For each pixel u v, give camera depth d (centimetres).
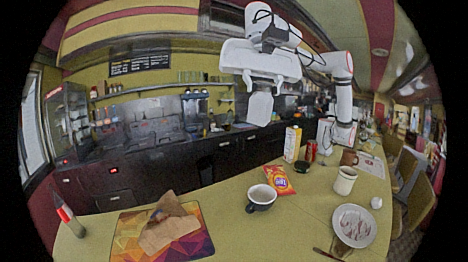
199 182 141.3
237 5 110.8
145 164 101.0
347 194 34.3
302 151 78.2
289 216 32.9
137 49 99.1
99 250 13.4
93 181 71.5
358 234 17.8
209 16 103.9
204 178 146.1
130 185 95.6
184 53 147.1
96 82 91.7
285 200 39.8
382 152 59.8
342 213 26.7
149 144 105.4
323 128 68.7
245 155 164.5
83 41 39.9
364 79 380.6
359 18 67.0
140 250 19.9
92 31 41.9
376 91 512.2
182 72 154.7
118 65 102.9
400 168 50.7
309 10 109.5
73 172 55.7
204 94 156.0
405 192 55.5
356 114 75.1
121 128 119.8
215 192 46.4
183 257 21.2
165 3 74.5
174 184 121.7
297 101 313.8
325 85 409.5
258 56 23.8
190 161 125.7
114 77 105.8
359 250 13.5
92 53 57.6
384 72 191.8
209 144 132.8
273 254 22.1
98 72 89.1
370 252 10.5
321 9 95.8
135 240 22.3
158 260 18.8
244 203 40.5
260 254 22.6
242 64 23.4
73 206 52.7
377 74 244.7
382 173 38.1
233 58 23.2
